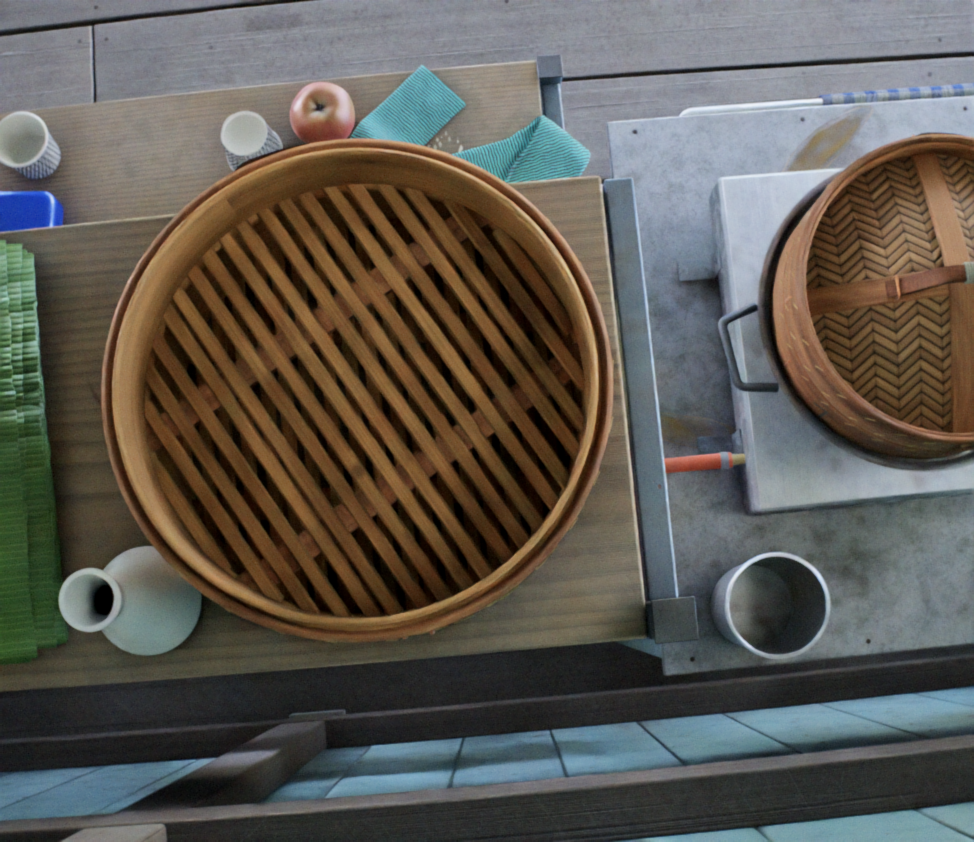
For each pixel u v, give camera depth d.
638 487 0.883
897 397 1.170
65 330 0.881
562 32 2.378
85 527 0.864
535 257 0.782
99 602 0.849
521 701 2.049
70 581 0.730
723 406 1.479
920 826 0.989
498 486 0.849
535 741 1.885
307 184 0.783
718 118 1.523
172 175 1.454
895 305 1.158
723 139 1.520
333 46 2.377
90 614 0.749
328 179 0.783
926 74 2.368
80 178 1.454
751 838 1.017
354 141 0.752
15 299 0.868
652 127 1.522
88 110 1.465
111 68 2.374
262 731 2.031
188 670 0.852
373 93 1.466
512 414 0.781
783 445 1.385
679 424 1.476
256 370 0.785
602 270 0.885
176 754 2.027
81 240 0.889
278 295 0.862
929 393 1.164
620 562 0.860
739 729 1.788
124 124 1.462
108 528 0.864
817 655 1.443
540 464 0.869
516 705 2.036
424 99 1.455
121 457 0.733
